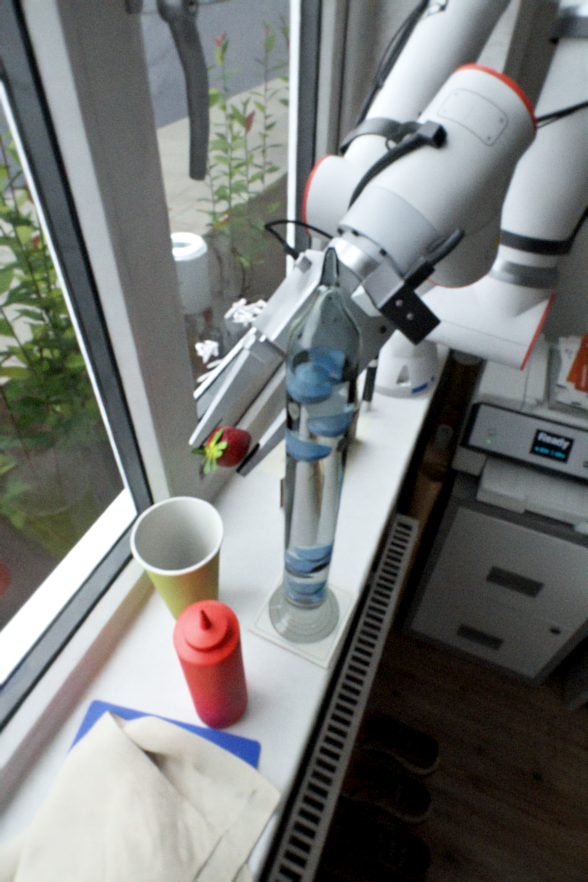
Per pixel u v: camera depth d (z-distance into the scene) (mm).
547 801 1263
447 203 361
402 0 708
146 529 524
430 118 364
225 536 670
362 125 514
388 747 1280
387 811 1234
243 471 437
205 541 566
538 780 1294
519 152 370
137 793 444
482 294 718
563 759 1328
